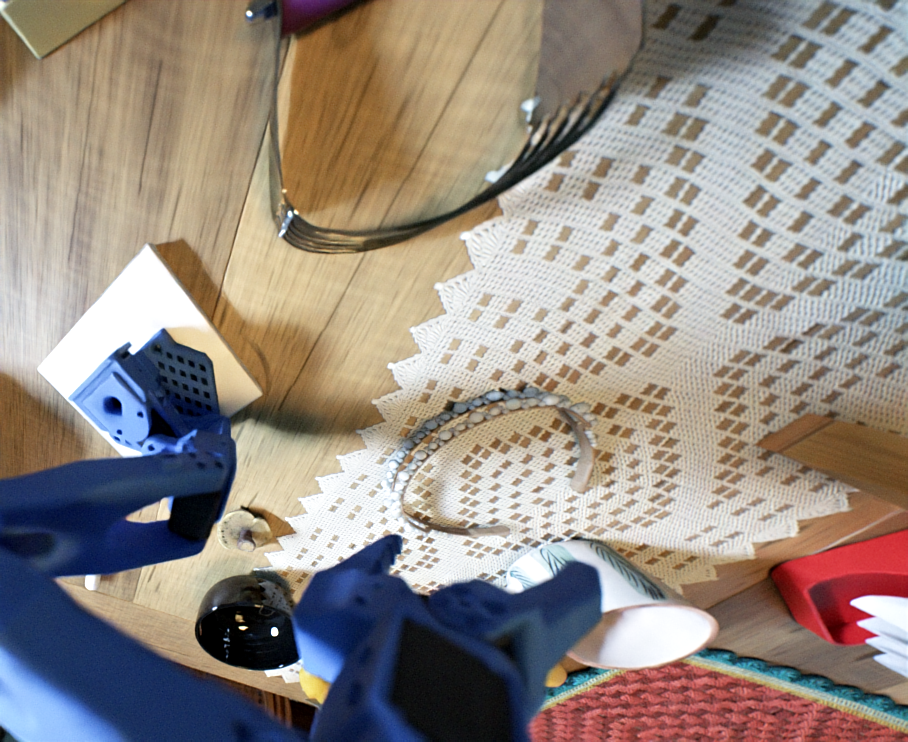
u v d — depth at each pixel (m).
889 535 0.242
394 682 0.077
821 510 0.242
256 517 0.344
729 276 0.190
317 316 0.240
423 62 0.172
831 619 0.281
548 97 0.162
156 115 0.202
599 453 0.252
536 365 0.229
